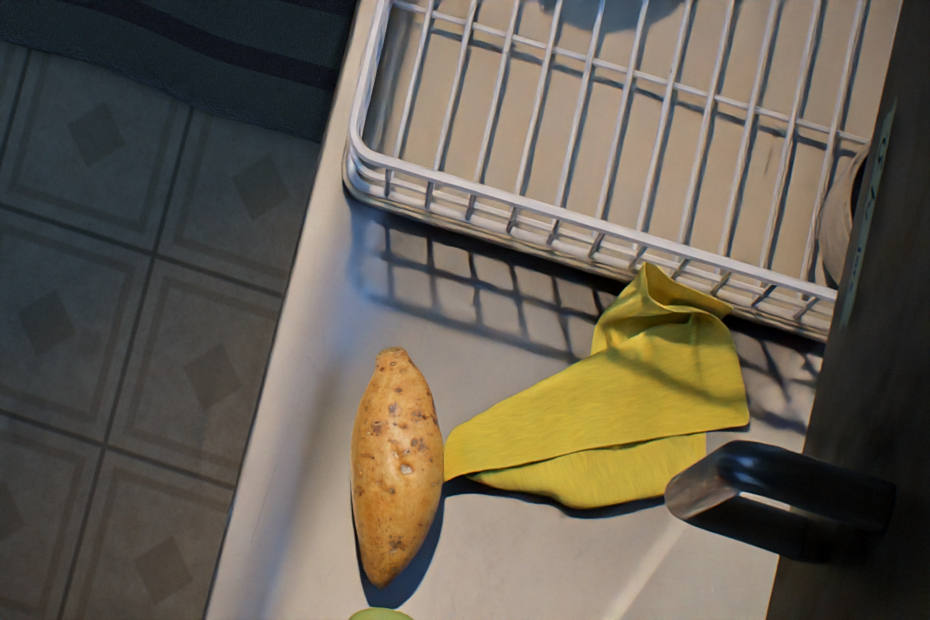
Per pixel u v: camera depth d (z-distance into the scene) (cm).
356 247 156.1
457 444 153.1
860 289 68.7
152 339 235.8
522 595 153.2
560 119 156.7
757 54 157.2
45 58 239.4
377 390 151.2
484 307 155.6
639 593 153.2
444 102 156.9
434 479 150.1
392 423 150.1
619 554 153.5
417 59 155.1
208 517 233.6
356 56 157.7
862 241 69.4
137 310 236.2
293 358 155.2
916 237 62.3
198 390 235.2
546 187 156.1
